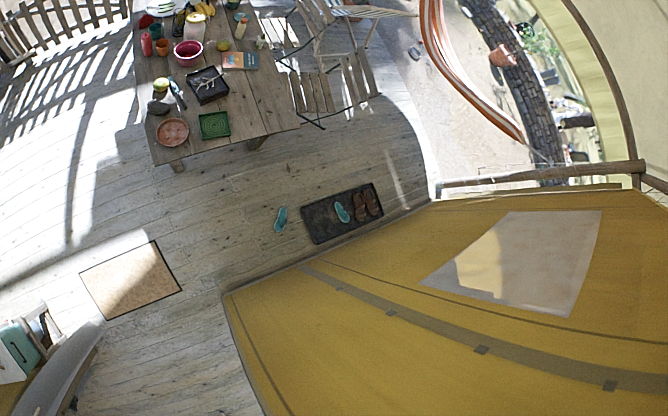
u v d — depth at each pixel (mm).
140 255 1504
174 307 1607
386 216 2491
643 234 580
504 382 435
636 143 939
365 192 2342
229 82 1118
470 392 455
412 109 2715
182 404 1507
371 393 573
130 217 1485
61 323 1099
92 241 1330
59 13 568
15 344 483
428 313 886
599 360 308
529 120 4431
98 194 1360
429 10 1691
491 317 718
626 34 414
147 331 1482
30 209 1032
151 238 1558
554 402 288
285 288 1573
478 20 3980
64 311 1138
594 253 715
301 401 597
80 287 1248
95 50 1180
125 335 1386
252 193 1915
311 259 2023
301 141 2105
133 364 1373
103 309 1318
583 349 379
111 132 1385
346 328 956
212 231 1772
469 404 417
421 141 2755
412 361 658
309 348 880
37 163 1053
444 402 457
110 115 1366
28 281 973
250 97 1172
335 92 2255
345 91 2306
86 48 1123
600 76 1055
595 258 686
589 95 1246
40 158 1066
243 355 938
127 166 1468
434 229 1838
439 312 867
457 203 2329
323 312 1140
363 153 2382
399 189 2578
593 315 459
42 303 1010
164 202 1609
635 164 933
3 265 820
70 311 1167
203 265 1733
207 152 1753
